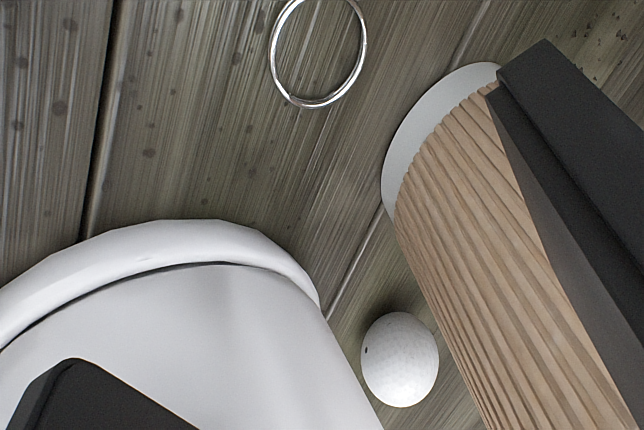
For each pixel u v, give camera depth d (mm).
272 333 121
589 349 101
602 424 97
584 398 100
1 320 115
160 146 126
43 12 97
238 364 109
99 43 105
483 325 125
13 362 109
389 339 225
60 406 59
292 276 158
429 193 149
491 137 138
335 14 130
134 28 107
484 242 128
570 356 103
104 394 65
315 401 112
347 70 143
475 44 165
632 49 217
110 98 114
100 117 123
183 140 129
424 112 161
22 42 98
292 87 136
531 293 113
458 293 136
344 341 246
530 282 115
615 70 222
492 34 166
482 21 160
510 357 116
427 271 151
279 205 162
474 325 130
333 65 139
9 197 115
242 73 126
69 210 124
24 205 118
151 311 114
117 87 113
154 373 102
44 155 113
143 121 120
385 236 207
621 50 216
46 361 107
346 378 134
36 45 99
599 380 99
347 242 195
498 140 137
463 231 135
